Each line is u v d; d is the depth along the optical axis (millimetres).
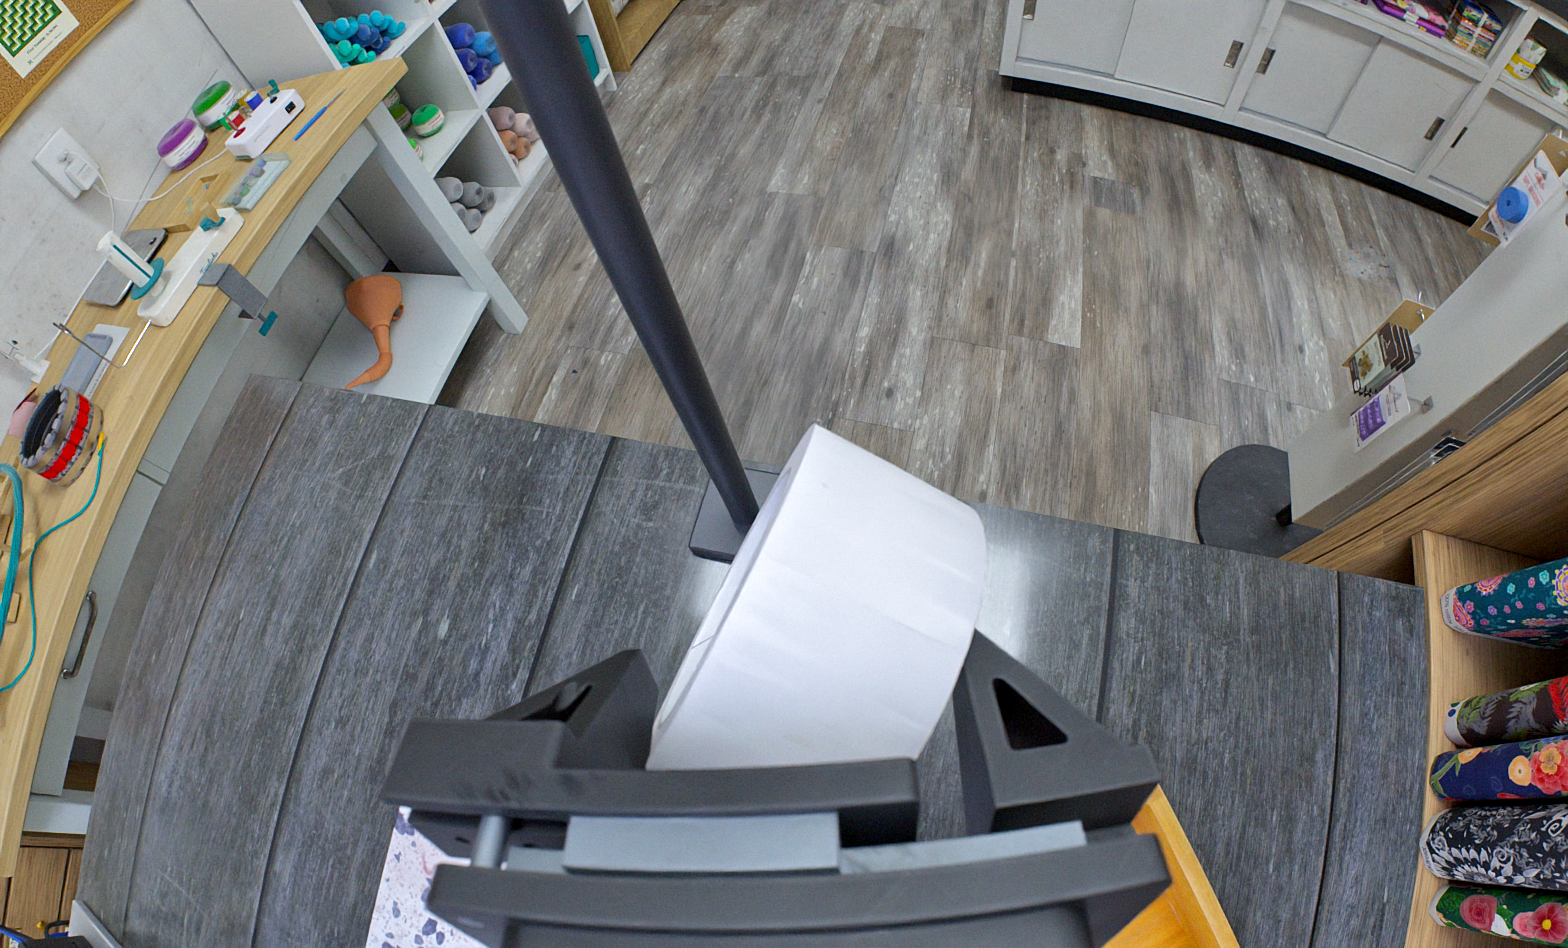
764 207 1724
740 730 124
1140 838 72
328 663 398
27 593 557
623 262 183
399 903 328
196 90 943
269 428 493
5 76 524
